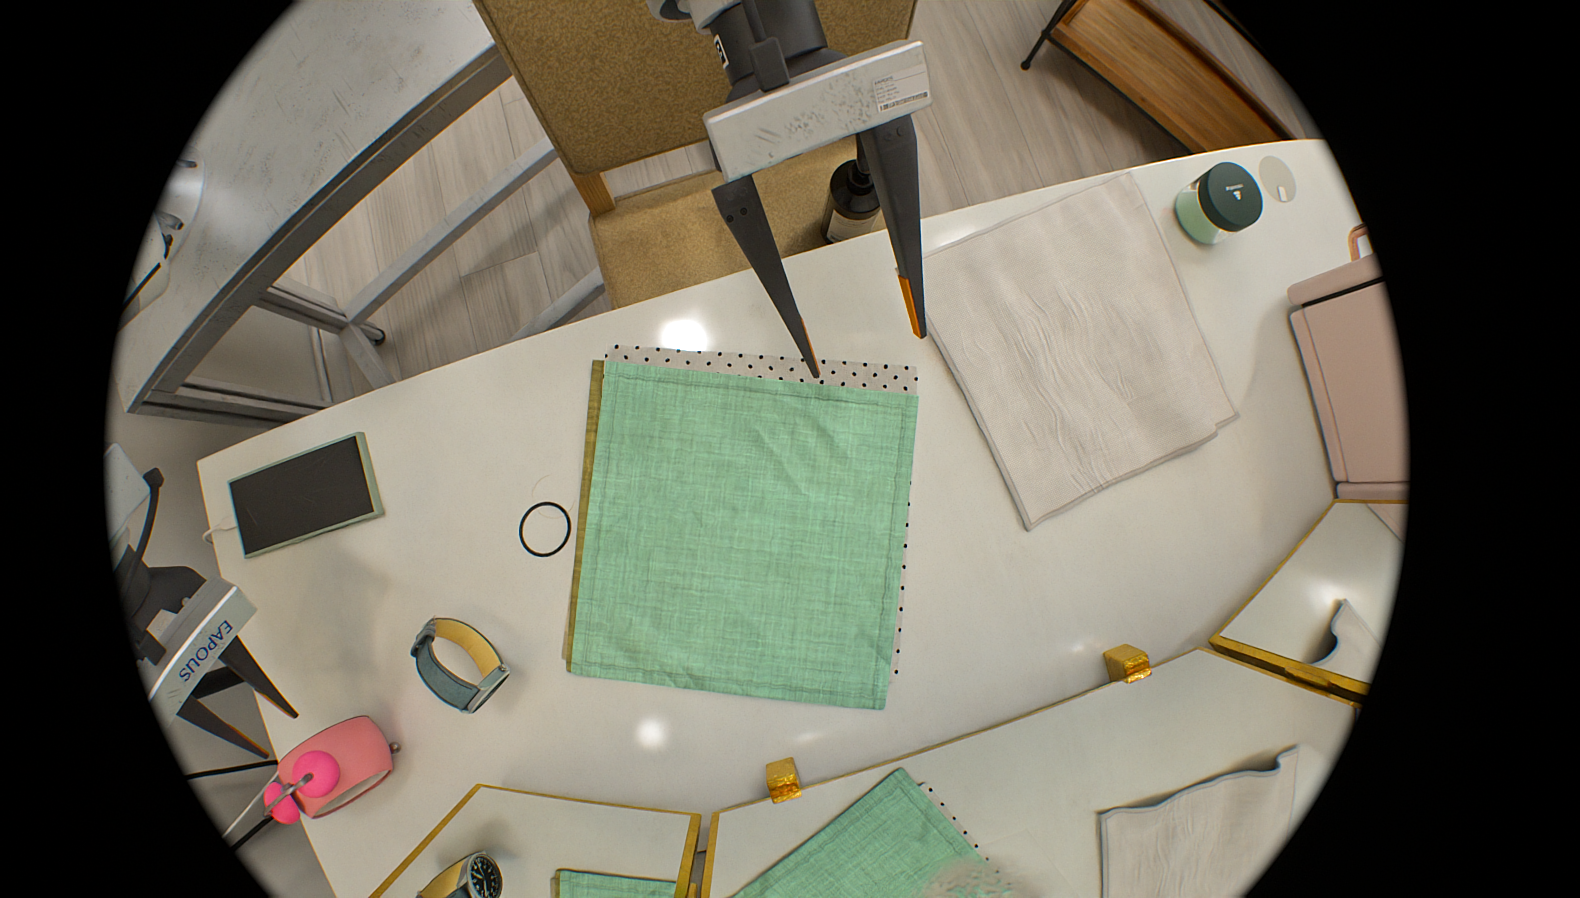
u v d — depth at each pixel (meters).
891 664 0.454
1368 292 0.359
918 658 0.457
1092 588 0.458
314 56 0.501
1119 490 0.460
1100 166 1.242
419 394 0.467
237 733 0.326
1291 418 0.461
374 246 1.247
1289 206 0.468
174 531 0.705
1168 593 0.457
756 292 0.468
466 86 0.524
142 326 0.493
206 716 0.303
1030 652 0.456
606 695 0.457
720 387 0.461
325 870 0.452
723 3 0.228
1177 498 0.460
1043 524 0.460
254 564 0.463
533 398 0.466
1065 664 0.456
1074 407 0.460
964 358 0.457
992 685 0.455
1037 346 0.457
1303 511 0.458
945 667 0.456
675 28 0.493
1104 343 0.459
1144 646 0.455
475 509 0.463
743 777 0.454
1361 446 0.409
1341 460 0.437
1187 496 0.460
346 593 0.461
